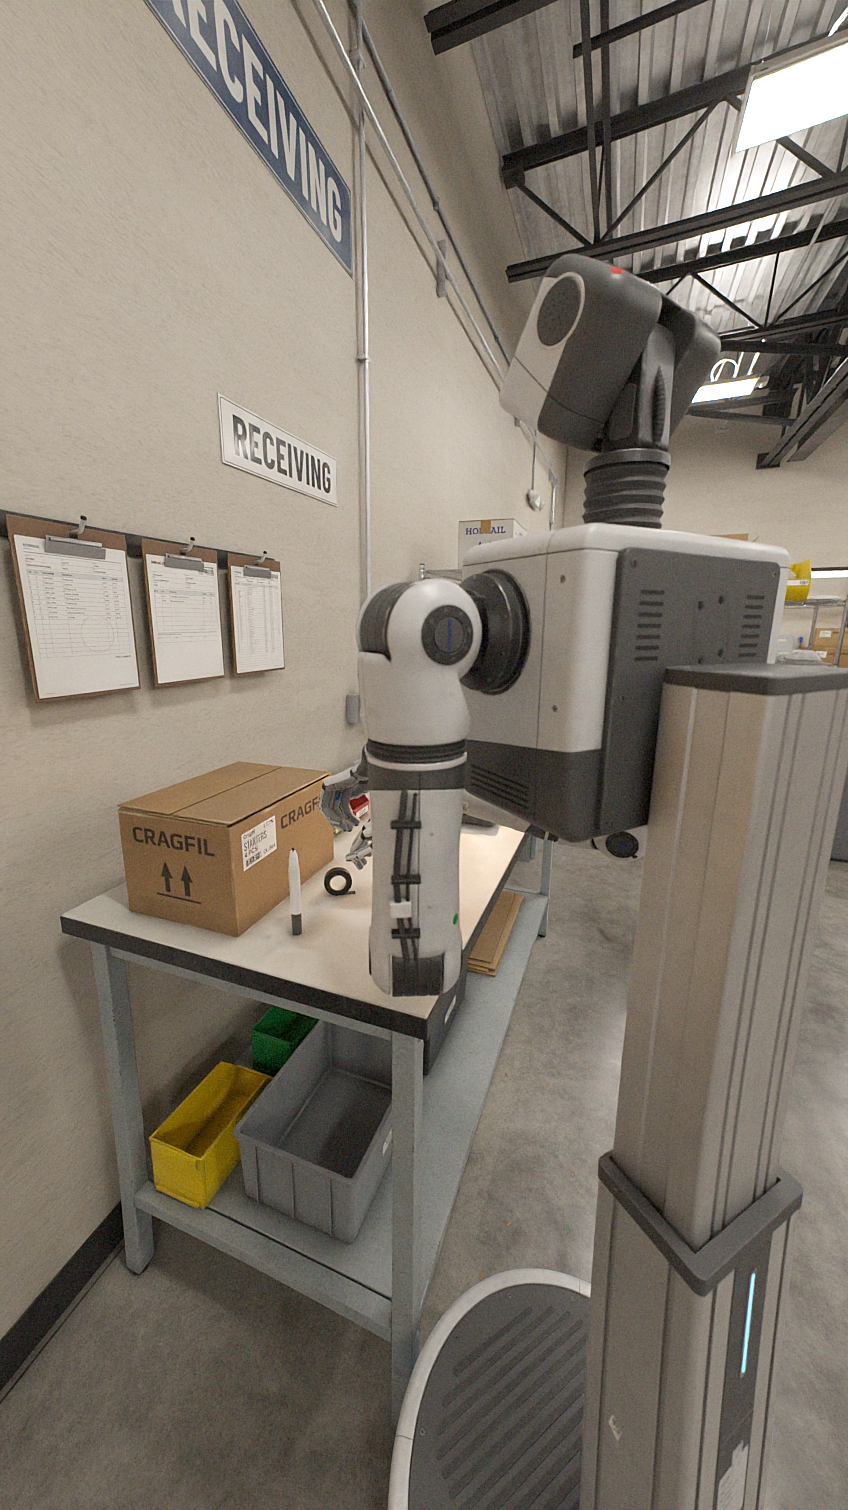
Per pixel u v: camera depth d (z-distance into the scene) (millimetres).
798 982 489
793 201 2986
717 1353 505
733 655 515
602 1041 1937
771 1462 1028
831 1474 1022
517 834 1473
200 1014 1511
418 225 2380
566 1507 798
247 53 1397
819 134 3315
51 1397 1096
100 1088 1228
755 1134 505
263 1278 1251
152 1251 1281
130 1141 1183
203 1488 988
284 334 1595
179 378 1258
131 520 1171
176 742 1344
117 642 1120
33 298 966
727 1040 445
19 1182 1084
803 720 404
